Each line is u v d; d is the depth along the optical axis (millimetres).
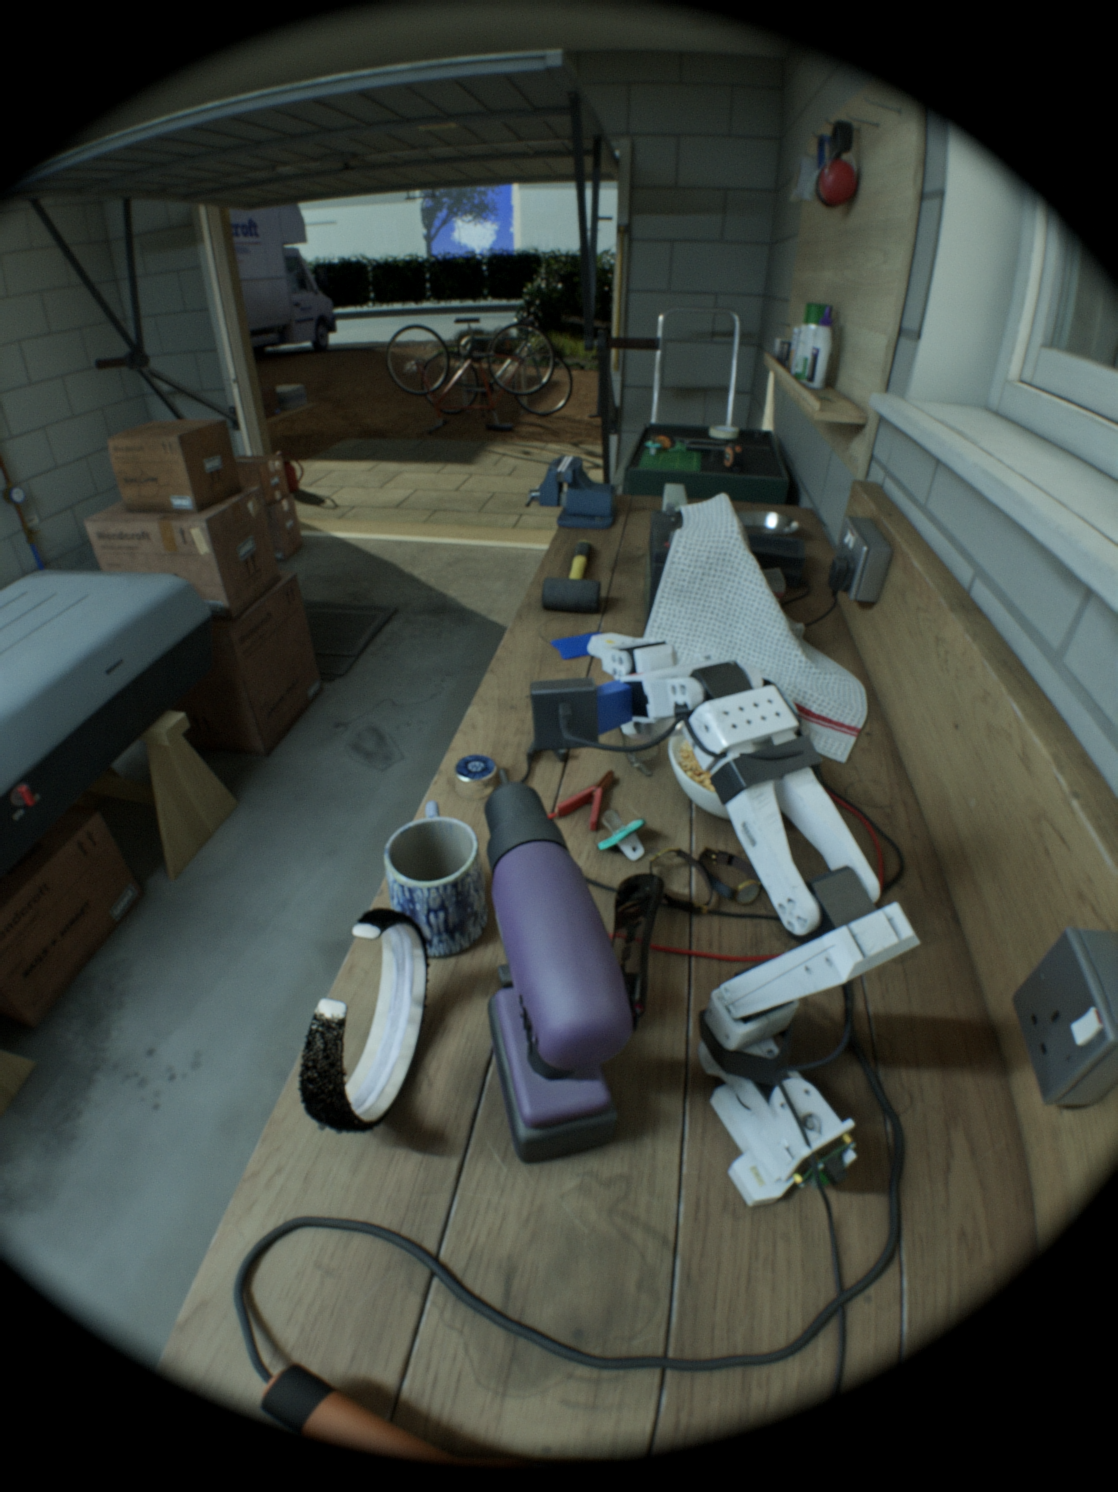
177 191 2709
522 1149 420
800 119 1963
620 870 662
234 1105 1296
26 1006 1386
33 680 1262
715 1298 366
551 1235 402
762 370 2781
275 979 1549
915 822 706
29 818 1263
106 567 1965
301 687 2430
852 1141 376
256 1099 1308
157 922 1683
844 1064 490
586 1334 353
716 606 981
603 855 679
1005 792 543
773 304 2560
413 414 7355
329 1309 363
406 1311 364
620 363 3100
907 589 828
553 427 6597
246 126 1822
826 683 932
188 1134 1241
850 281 1284
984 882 558
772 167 2508
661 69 2355
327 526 4218
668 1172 433
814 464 1646
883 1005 529
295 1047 1407
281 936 1652
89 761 1419
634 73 2387
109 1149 1203
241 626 2020
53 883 1447
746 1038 414
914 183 886
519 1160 443
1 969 1314
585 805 741
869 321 1143
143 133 1622
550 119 1899
